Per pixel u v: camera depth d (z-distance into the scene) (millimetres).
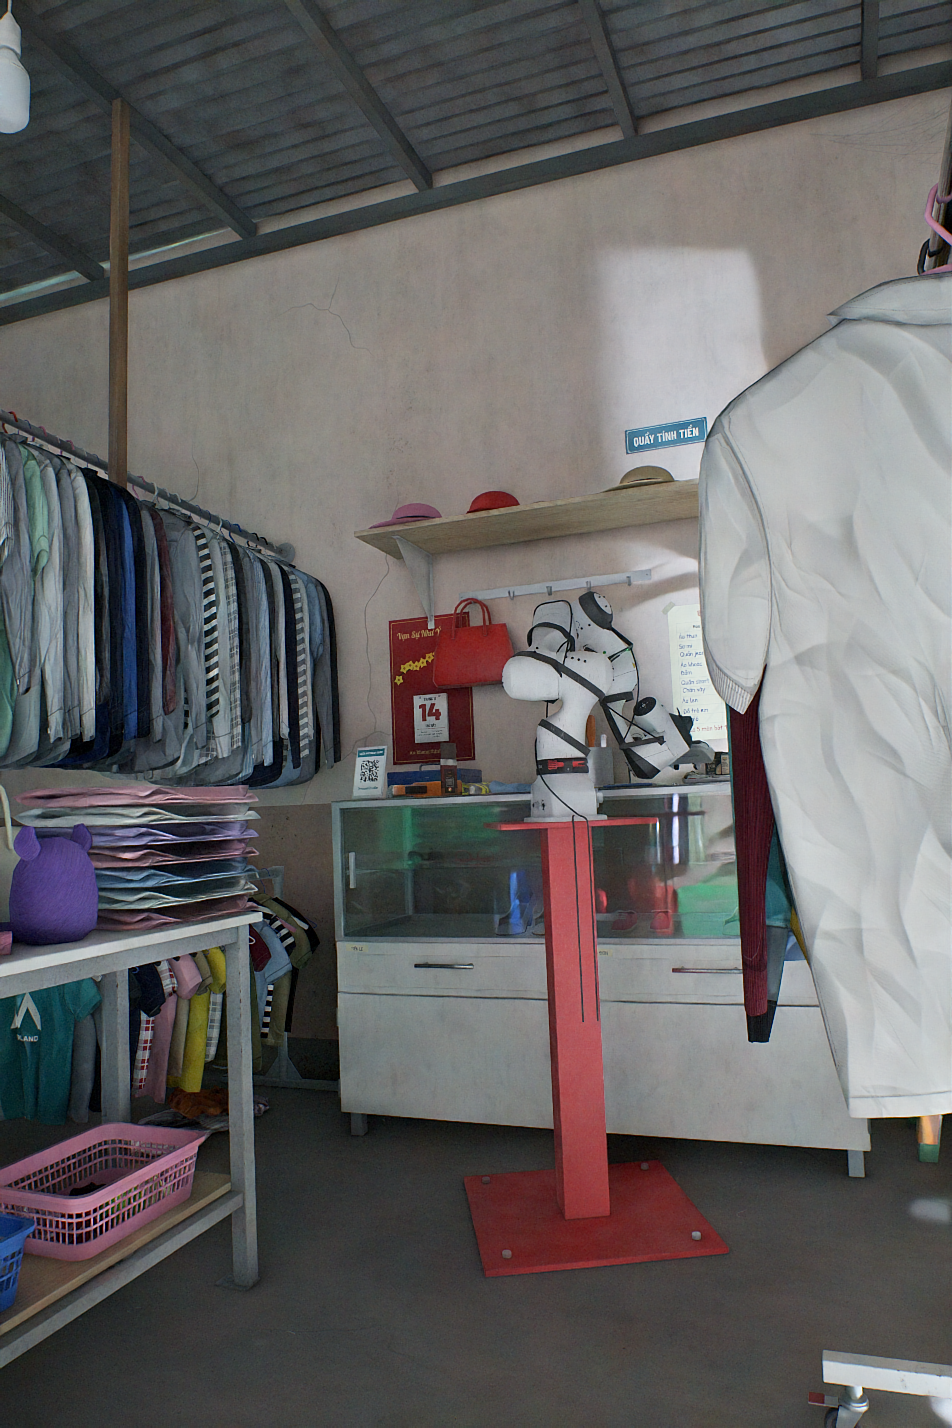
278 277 3572
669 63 2865
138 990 2301
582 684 2146
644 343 3050
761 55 2838
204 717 2538
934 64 2755
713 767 2684
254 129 3115
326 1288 1802
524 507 2811
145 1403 1450
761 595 869
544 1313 1681
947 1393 1239
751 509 881
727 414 909
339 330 3459
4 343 4054
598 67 2873
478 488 3217
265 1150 2579
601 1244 1915
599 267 3124
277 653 2978
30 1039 2201
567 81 2921
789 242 2911
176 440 3682
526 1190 2209
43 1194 1522
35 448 2195
